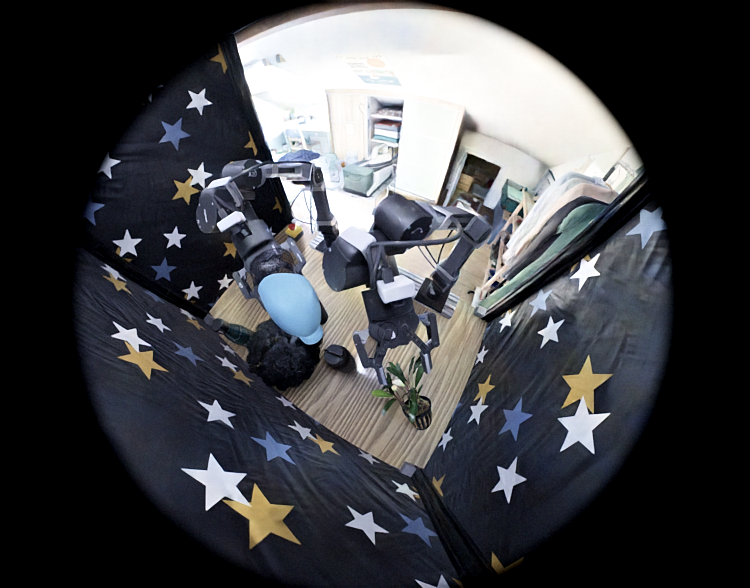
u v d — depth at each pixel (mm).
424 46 574
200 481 120
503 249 1754
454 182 2010
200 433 191
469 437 427
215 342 599
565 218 482
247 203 290
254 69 1169
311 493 224
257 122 479
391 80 1104
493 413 400
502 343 553
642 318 129
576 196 489
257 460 228
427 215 211
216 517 93
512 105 835
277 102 2072
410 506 305
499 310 662
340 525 178
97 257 229
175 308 528
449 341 726
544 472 171
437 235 2151
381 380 297
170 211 416
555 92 473
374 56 779
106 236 249
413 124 1571
